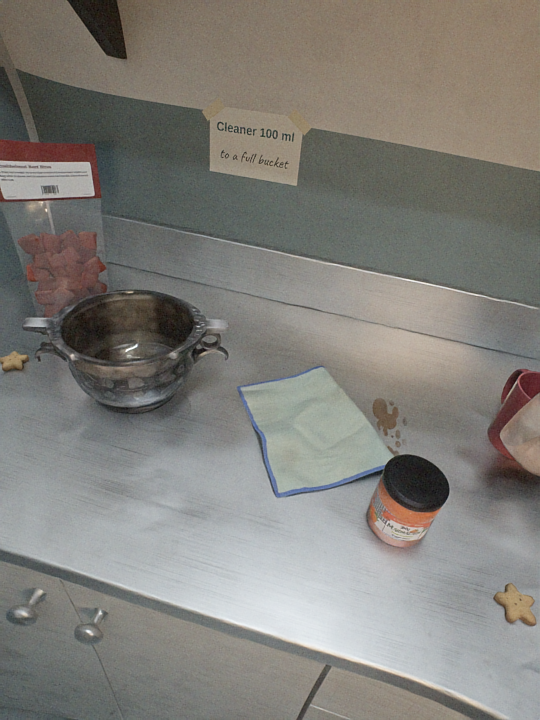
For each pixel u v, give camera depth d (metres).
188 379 0.609
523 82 0.550
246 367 0.646
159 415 0.548
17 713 1.004
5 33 0.669
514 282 0.707
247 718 0.644
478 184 0.632
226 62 0.611
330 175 0.674
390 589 0.409
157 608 0.387
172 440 0.519
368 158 0.646
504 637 0.386
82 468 0.473
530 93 0.555
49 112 0.715
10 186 0.525
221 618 0.371
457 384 0.676
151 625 0.490
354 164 0.656
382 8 0.539
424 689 0.355
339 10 0.549
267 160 0.681
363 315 0.787
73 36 0.642
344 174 0.668
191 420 0.548
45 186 0.541
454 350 0.752
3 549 0.394
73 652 0.647
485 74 0.553
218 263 0.793
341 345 0.723
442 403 0.635
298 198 0.707
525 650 0.381
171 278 0.831
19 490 0.441
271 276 0.783
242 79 0.620
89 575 0.385
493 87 0.558
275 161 0.679
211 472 0.490
